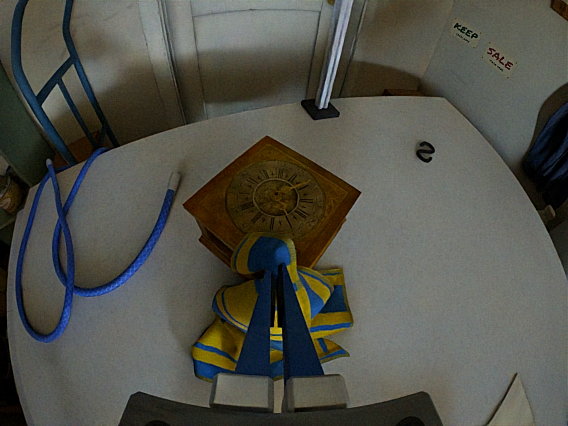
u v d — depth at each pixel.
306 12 0.789
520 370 0.167
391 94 1.194
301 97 1.246
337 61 0.328
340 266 0.269
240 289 0.154
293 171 0.227
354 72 0.988
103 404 0.151
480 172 0.394
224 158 0.346
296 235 0.191
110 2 0.375
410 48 0.929
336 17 0.263
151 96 0.753
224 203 0.204
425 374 0.196
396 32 0.824
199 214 0.196
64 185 0.303
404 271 0.268
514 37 0.441
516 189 0.388
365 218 0.306
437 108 0.519
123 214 0.284
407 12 0.718
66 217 0.271
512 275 0.264
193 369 0.196
